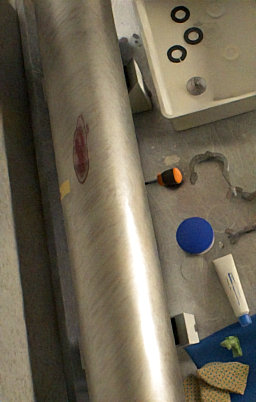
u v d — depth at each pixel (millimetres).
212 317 791
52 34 688
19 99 795
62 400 694
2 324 581
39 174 796
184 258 816
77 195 627
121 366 571
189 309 795
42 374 652
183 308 796
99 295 593
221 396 752
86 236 612
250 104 845
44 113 854
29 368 621
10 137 727
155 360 594
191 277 808
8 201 672
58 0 698
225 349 777
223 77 893
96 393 576
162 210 838
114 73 715
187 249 782
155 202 842
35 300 683
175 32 919
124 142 681
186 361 775
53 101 673
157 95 809
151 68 821
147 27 918
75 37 685
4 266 619
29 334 642
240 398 758
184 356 777
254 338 780
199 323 789
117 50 753
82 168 632
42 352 667
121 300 594
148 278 631
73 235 624
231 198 840
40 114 833
